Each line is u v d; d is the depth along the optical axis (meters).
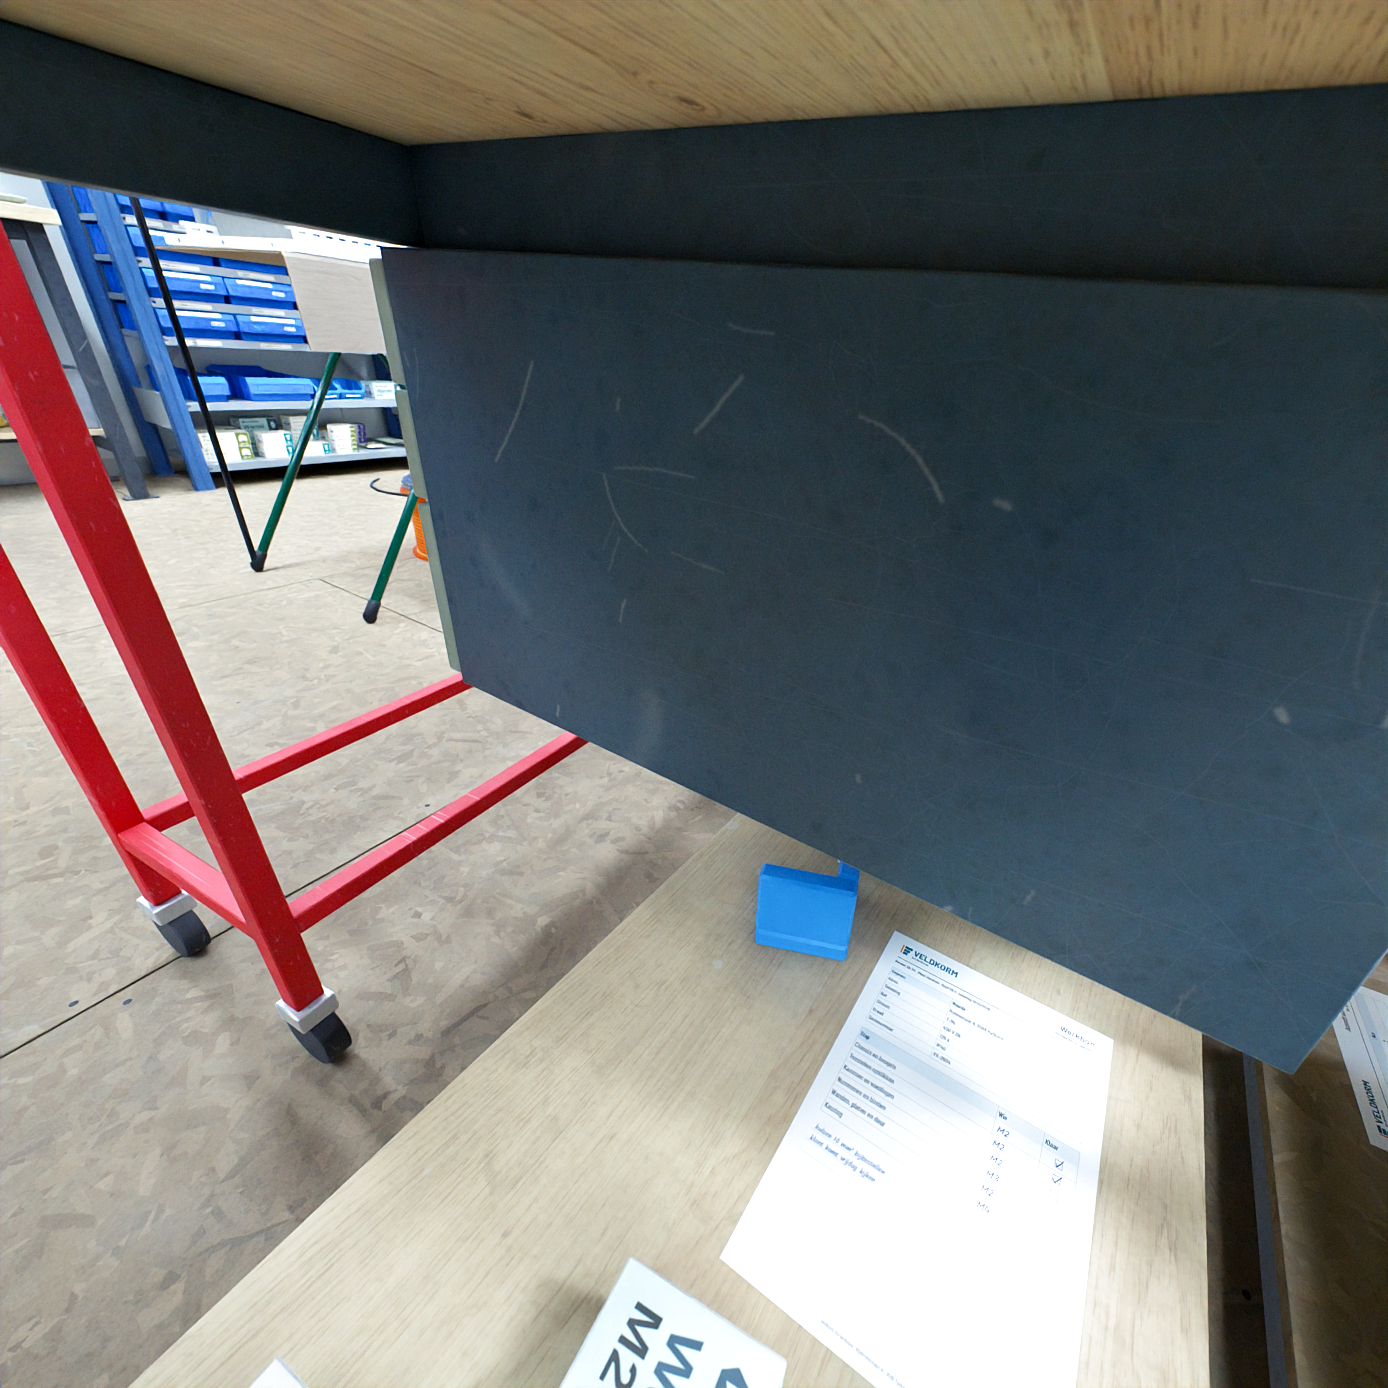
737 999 0.545
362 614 1.601
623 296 0.313
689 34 0.196
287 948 0.605
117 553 0.424
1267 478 0.214
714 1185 0.424
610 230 0.320
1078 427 0.236
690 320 0.300
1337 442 0.202
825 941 0.578
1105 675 0.265
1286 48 0.168
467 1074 0.471
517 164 0.333
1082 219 0.225
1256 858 0.262
